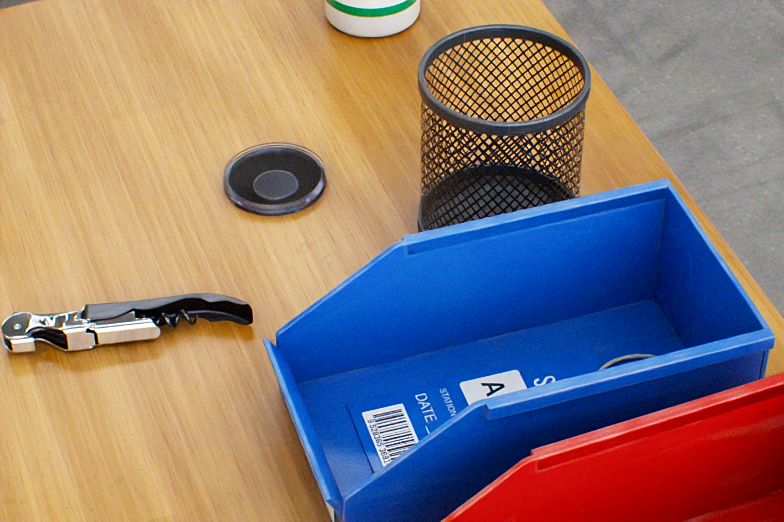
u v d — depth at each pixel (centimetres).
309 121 99.0
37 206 93.9
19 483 79.7
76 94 101.1
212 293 88.8
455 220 92.2
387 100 100.3
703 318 82.1
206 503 78.8
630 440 72.0
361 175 95.4
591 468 72.3
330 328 81.9
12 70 102.9
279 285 89.2
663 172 95.4
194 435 81.8
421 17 106.3
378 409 82.2
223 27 105.8
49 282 89.5
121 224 92.7
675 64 248.9
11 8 107.7
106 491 79.3
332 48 104.1
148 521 78.1
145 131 98.5
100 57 103.7
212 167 96.1
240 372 84.8
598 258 84.5
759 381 73.5
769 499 78.1
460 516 71.1
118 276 89.8
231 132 98.3
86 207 93.8
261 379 84.4
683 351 74.9
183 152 97.1
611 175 95.3
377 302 81.8
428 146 90.8
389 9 103.3
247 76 102.1
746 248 220.3
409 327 83.5
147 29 105.8
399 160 96.3
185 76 102.2
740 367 76.6
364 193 94.3
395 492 74.6
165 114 99.6
